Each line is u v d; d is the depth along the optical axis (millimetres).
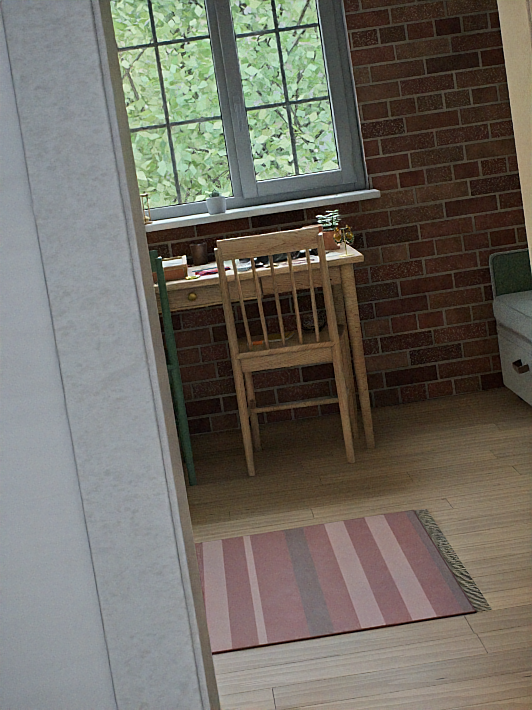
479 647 3739
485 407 6565
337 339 5871
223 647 3997
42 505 1053
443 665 3656
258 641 4004
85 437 1041
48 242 1023
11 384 1041
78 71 1010
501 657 3651
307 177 6818
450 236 6834
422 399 6921
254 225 6782
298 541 4896
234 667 3854
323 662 3797
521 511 4880
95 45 1008
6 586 1059
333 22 6735
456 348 6895
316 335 5884
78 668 1069
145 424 1042
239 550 4893
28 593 1060
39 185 1018
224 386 6869
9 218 1026
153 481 1048
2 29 1010
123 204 1026
